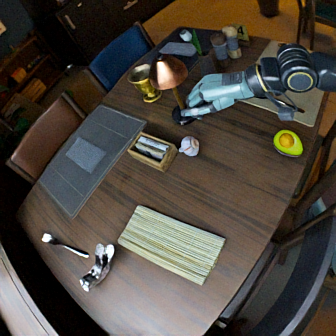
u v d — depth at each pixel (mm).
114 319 499
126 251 586
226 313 667
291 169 548
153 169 682
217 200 577
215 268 498
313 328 813
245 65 777
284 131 567
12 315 441
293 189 522
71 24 2060
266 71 364
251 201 547
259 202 538
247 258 485
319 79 318
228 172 604
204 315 449
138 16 2699
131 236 591
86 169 754
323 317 822
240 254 495
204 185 608
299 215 806
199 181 618
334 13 1244
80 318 578
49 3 1957
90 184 725
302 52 320
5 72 2262
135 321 484
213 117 705
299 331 838
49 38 2489
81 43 2311
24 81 2312
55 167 824
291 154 531
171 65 553
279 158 573
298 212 793
